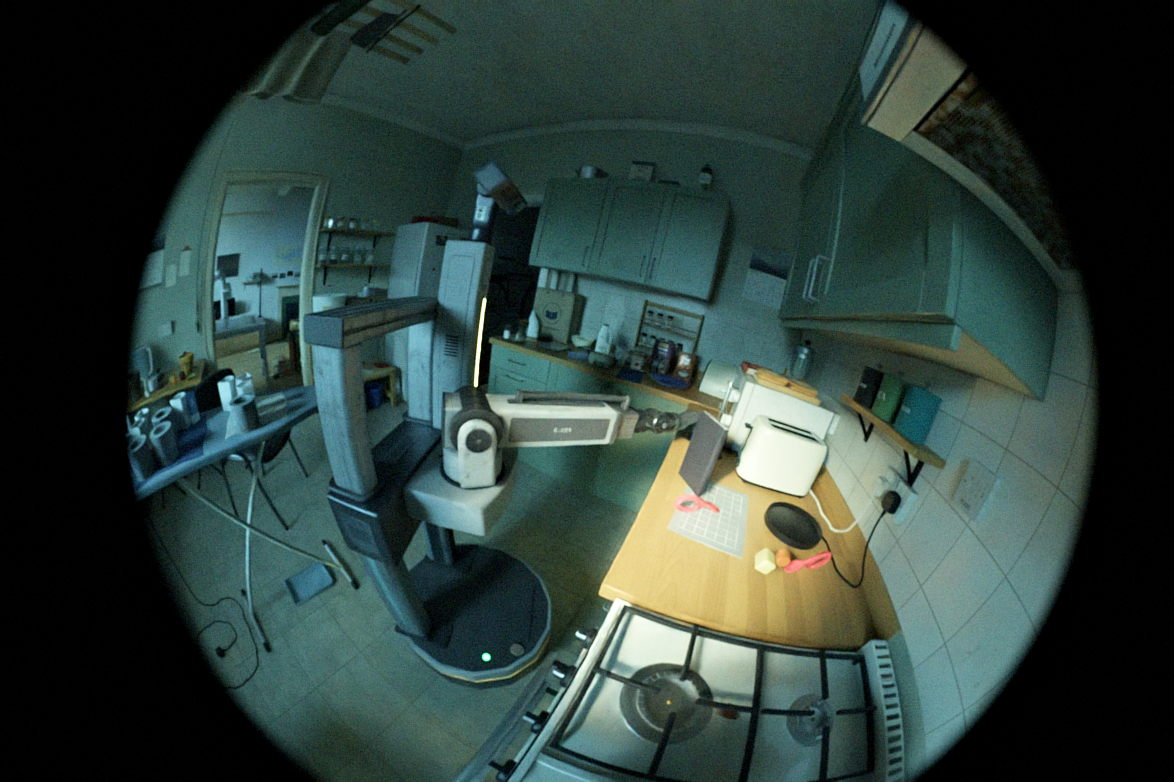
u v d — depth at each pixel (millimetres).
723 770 142
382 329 425
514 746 484
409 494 515
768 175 1533
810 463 758
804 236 969
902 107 85
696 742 191
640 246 1717
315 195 1164
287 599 538
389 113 1260
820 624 362
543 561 1406
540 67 1053
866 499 600
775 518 664
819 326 697
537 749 164
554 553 1478
